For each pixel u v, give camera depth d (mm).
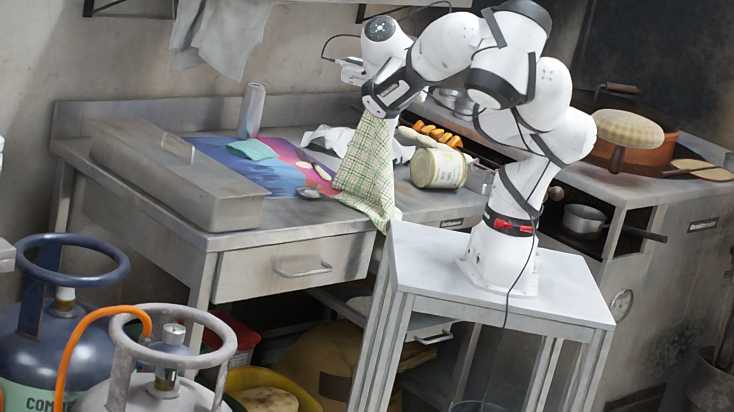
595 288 2828
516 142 2678
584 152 2667
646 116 3637
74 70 2990
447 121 3583
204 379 3372
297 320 3850
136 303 3405
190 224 2674
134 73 3113
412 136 3483
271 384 3369
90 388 2481
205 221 2651
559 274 2863
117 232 2940
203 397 2465
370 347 3044
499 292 2664
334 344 3372
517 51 2357
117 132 2869
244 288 2763
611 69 4268
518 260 2684
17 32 2847
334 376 3408
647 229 3371
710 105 4025
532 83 2396
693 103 4066
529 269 2687
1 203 2989
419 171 3247
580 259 2991
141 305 2459
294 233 2796
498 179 2722
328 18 3499
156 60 3145
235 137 3309
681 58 4082
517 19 2375
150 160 2766
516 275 2679
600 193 3248
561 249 3363
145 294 3415
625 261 3332
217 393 2404
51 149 3005
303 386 3453
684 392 3900
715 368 3665
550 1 4168
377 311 3008
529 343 3463
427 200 3170
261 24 3100
